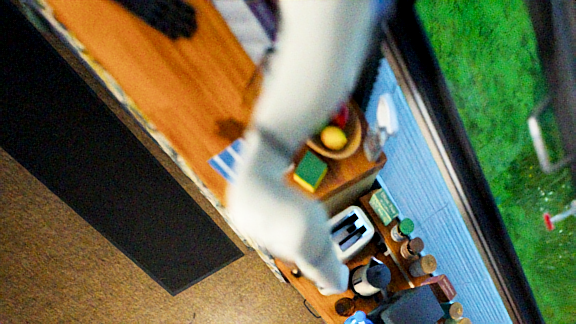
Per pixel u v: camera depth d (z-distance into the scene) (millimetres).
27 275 1099
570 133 419
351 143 658
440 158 617
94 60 474
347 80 216
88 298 1198
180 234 1352
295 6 178
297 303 1697
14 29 1032
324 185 652
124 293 1261
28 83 1060
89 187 1171
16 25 1034
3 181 1049
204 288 1428
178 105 494
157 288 1324
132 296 1277
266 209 228
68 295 1165
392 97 607
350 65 209
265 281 1587
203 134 518
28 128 1069
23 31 1044
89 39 429
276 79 197
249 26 473
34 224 1099
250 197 224
